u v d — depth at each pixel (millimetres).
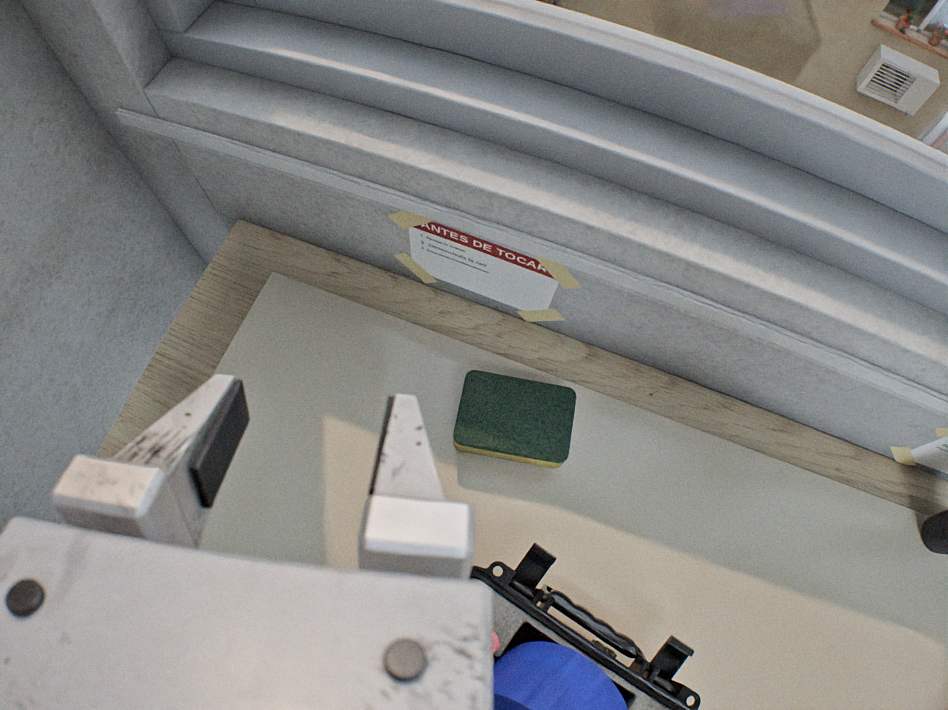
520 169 382
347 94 396
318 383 497
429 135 391
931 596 436
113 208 538
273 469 467
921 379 363
